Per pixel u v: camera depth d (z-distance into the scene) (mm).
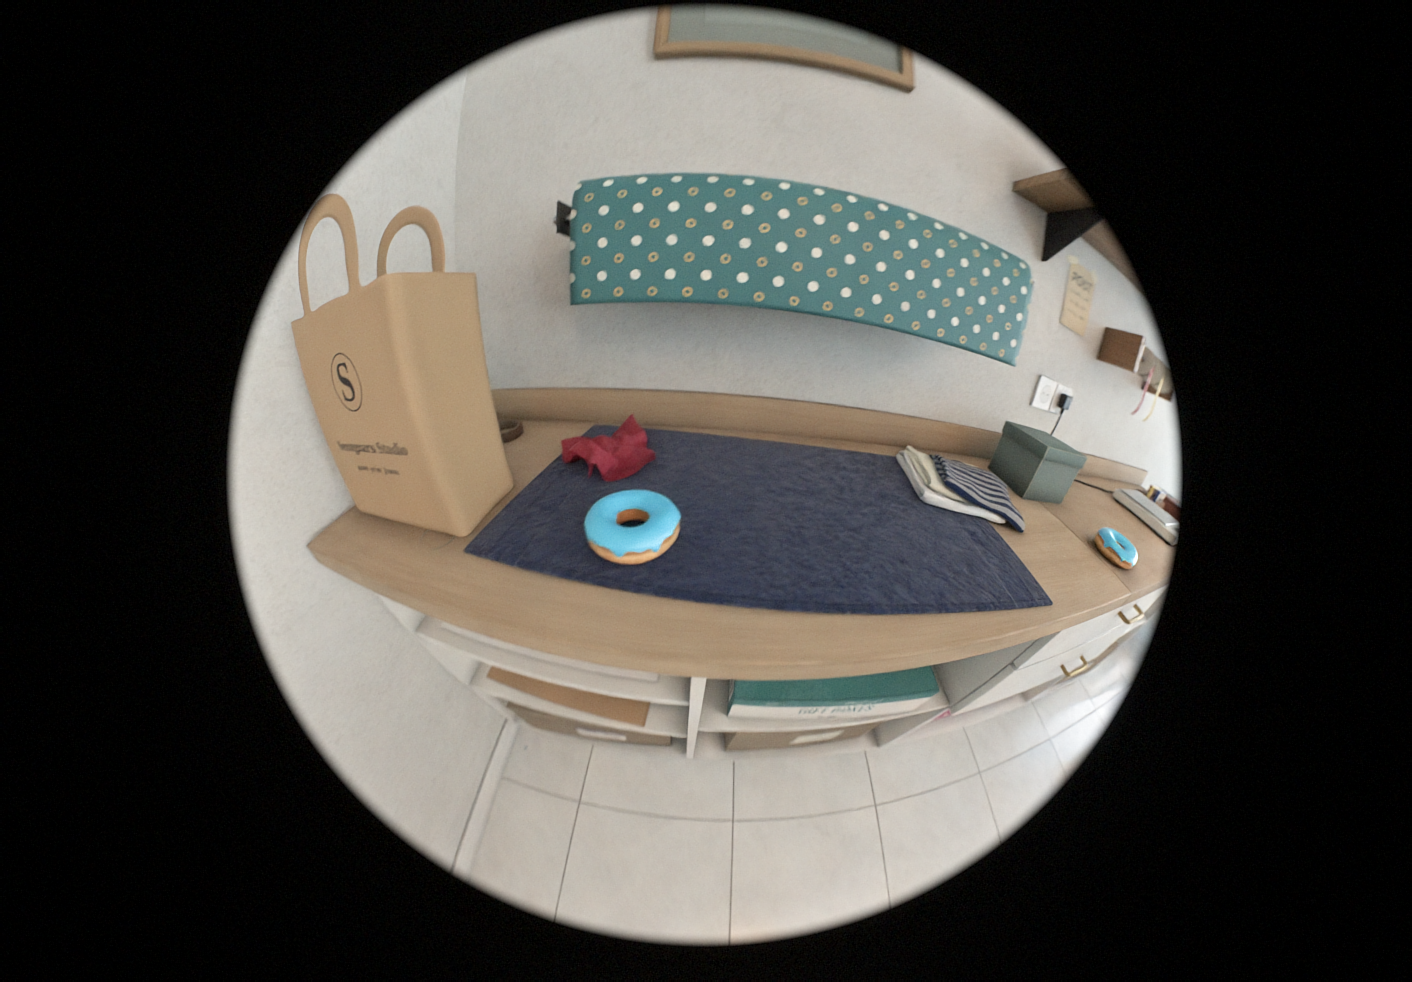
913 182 339
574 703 530
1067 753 433
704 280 338
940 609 232
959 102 218
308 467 230
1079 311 375
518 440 515
